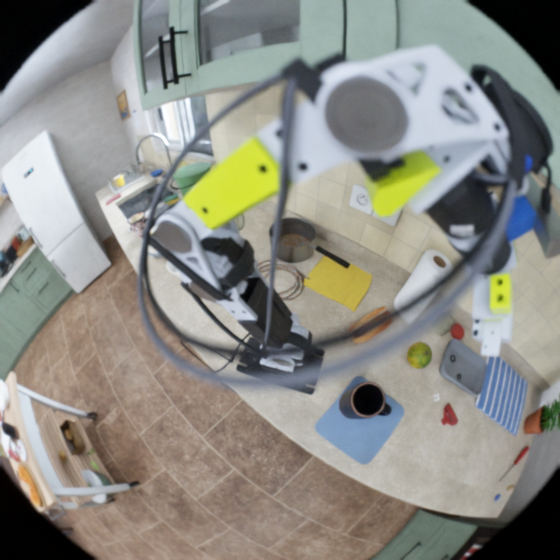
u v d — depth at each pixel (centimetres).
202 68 25.5
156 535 40.3
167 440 99.6
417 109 6.0
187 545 41.0
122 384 121.0
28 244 95.8
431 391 44.1
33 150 57.5
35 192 81.6
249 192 12.9
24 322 108.9
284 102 8.0
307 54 16.0
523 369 36.9
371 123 7.2
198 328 59.2
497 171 6.7
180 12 12.7
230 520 64.8
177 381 128.5
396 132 7.1
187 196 14.3
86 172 156.4
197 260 22.1
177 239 17.9
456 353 49.8
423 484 26.3
